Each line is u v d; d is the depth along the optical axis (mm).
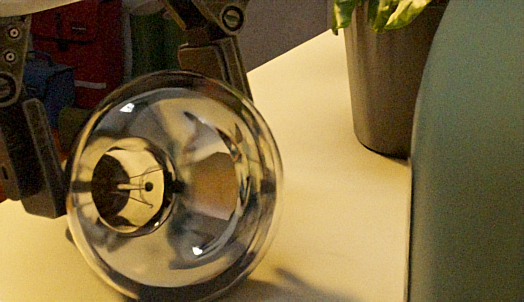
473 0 166
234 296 348
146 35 2964
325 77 585
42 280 361
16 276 364
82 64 3121
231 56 363
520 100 155
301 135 496
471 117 158
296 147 481
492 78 157
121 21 3235
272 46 2987
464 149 159
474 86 159
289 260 373
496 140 156
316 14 2882
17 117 330
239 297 348
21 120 328
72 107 2806
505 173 157
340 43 654
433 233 168
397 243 385
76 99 3176
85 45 3089
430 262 170
